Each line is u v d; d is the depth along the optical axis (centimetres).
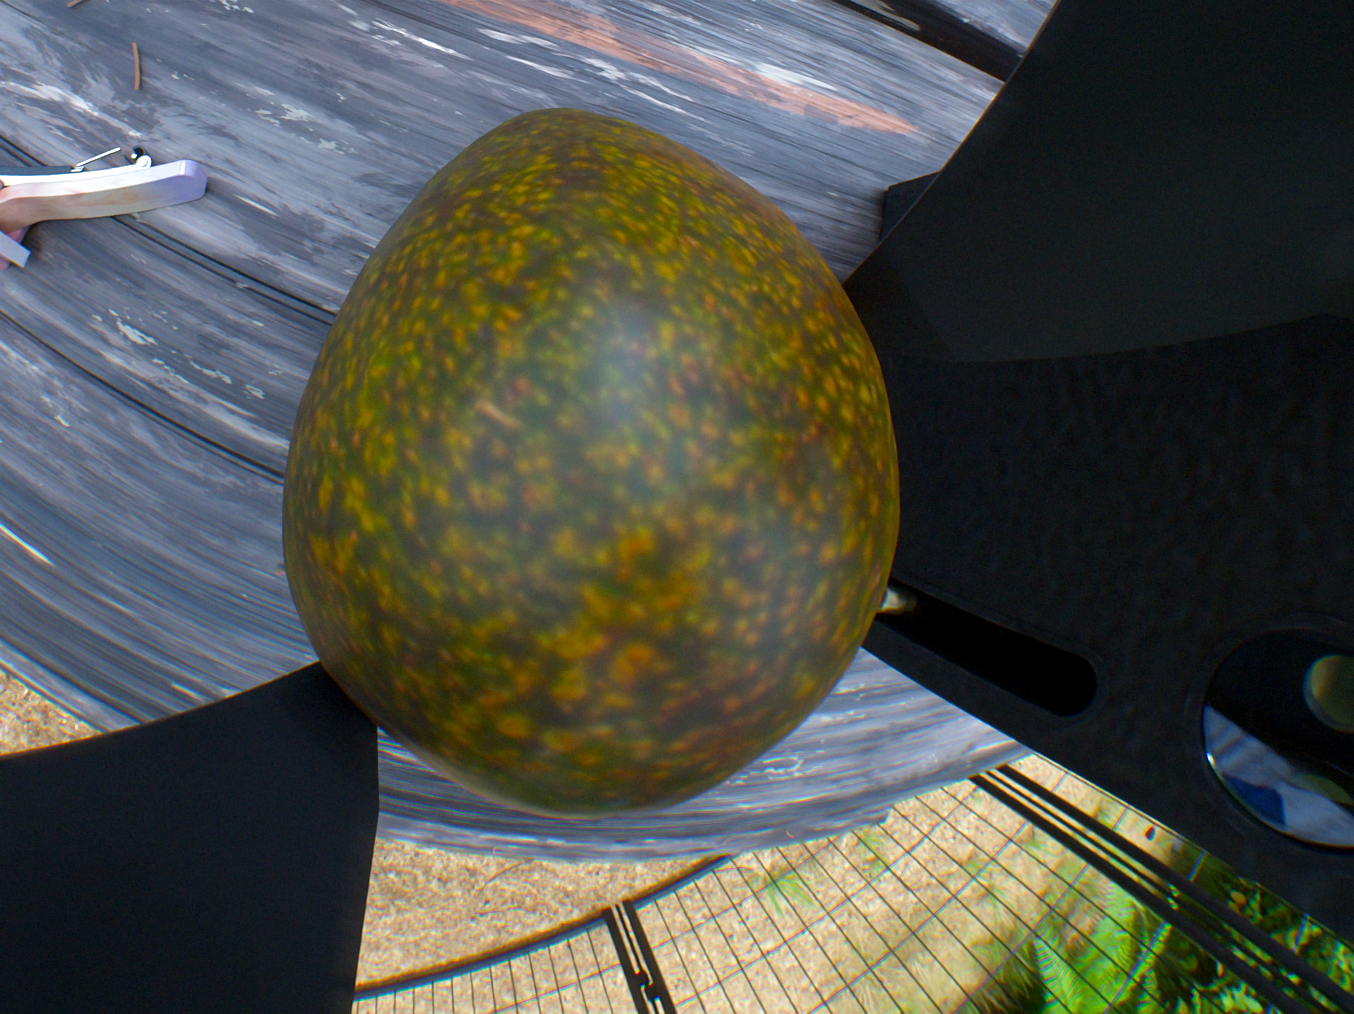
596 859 17.7
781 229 5.7
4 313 8.7
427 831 18.9
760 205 6.2
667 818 5.3
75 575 6.7
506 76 12.1
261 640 6.9
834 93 13.0
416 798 5.5
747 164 12.0
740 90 12.7
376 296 5.2
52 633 5.9
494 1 12.8
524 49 12.4
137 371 8.8
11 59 10.7
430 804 5.4
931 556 5.7
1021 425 5.7
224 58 11.5
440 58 12.1
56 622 6.1
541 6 12.9
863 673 7.1
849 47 13.6
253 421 8.8
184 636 6.7
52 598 6.3
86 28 11.3
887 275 5.5
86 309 9.1
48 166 9.2
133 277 9.5
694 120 12.2
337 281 10.1
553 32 12.7
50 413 8.1
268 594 7.4
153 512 7.7
